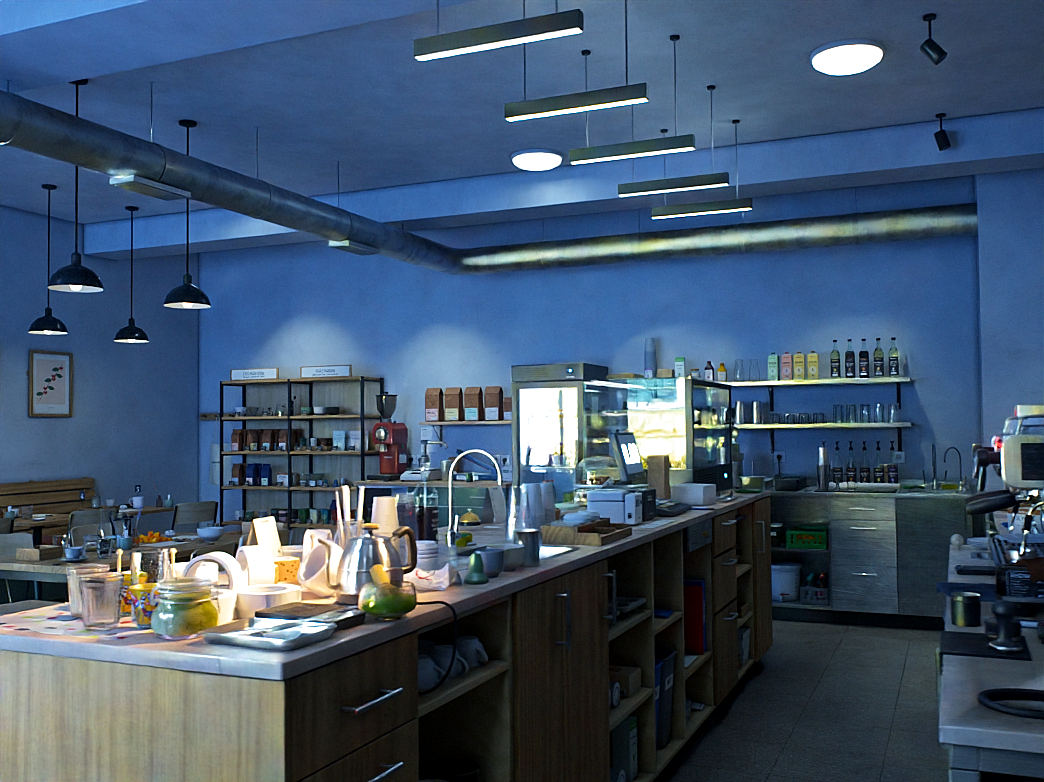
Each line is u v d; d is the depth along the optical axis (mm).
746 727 4528
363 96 5413
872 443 7392
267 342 9606
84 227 8649
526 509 3388
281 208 5972
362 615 1911
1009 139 5781
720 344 7863
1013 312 6431
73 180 7152
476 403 8505
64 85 5195
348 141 6254
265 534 2611
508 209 7047
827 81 5249
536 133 6124
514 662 2476
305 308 9442
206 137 6139
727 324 7845
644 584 3630
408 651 1980
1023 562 2247
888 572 6686
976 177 6629
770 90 5381
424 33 4560
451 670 2305
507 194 7048
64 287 5141
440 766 2464
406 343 8994
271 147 6369
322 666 1722
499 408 8430
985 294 6499
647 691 3562
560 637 2730
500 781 2461
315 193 7617
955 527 6531
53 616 2029
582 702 2876
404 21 4424
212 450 9696
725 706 4871
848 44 4683
